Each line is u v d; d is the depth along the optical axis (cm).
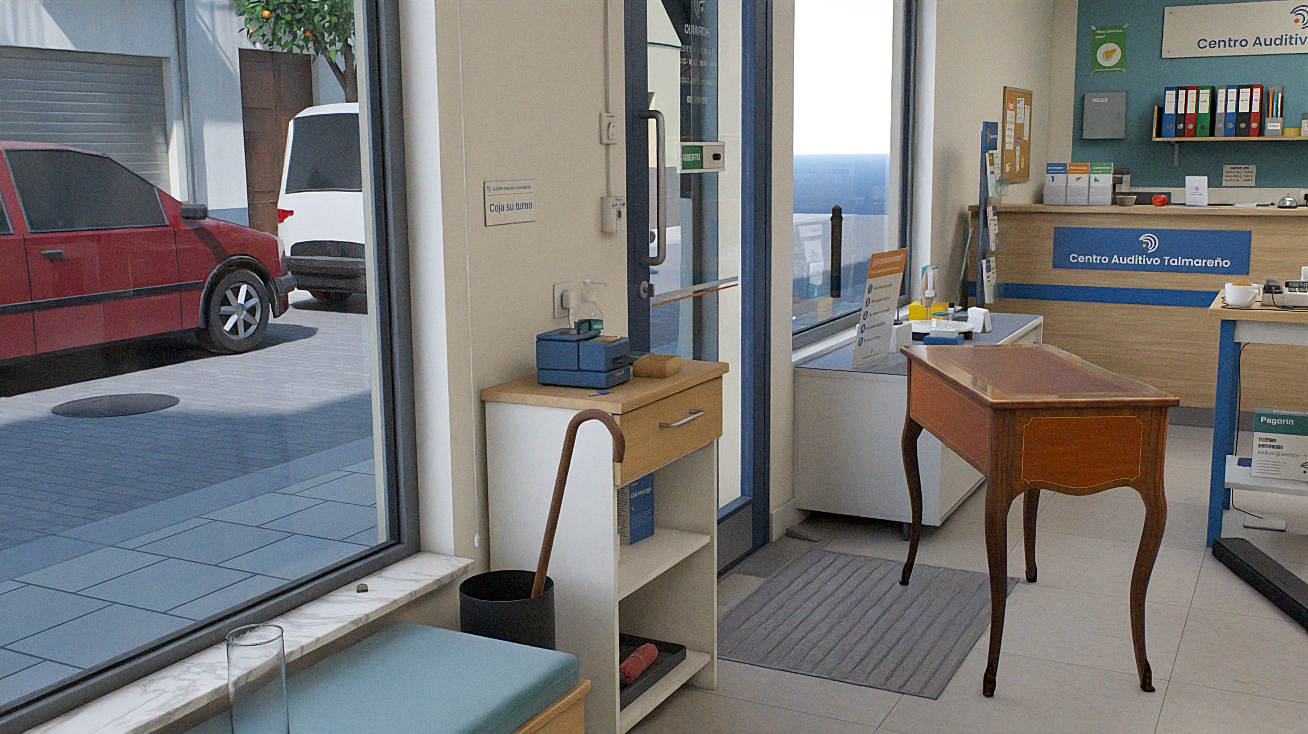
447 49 269.0
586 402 273.3
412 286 277.5
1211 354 623.0
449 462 280.0
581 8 316.0
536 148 302.1
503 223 291.2
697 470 324.0
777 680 337.1
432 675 234.0
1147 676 327.4
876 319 466.7
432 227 272.7
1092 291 643.7
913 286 625.7
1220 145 818.8
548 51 303.9
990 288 633.0
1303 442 443.9
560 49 308.6
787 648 357.7
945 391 357.7
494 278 290.1
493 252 289.1
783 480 462.6
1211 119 806.6
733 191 441.0
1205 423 631.2
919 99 610.8
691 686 333.8
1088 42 845.8
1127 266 634.3
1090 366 359.7
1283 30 791.1
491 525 291.1
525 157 298.2
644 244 355.0
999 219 659.8
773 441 451.2
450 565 276.5
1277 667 342.6
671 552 310.8
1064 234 645.7
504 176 291.0
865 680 335.7
